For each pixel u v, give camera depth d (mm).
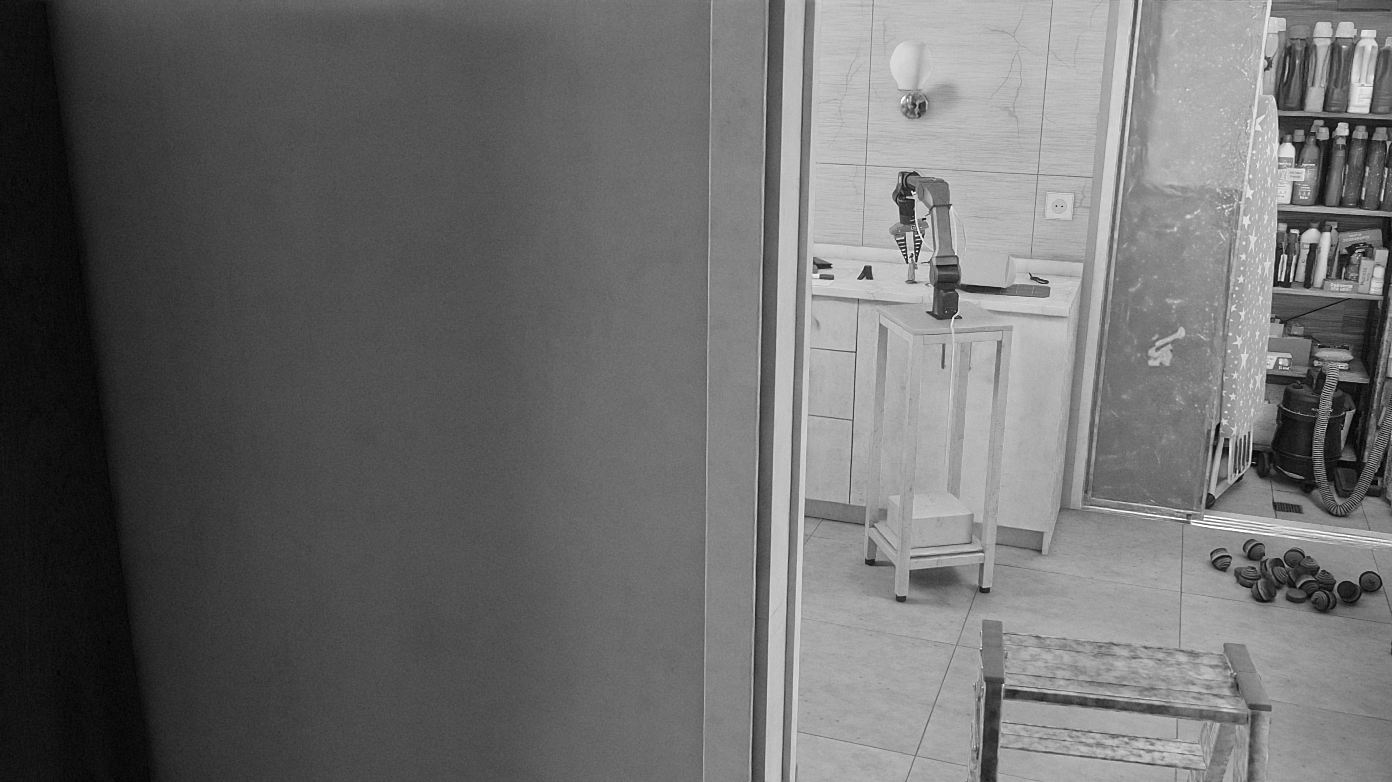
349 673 1932
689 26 1476
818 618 3870
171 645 2049
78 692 1960
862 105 4578
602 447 1670
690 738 1747
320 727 1983
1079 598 4009
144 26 1741
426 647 1866
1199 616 3899
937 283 3840
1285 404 4849
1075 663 2097
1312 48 4700
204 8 1700
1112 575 4170
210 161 1764
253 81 1704
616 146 1548
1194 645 3725
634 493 1672
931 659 3636
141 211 1830
